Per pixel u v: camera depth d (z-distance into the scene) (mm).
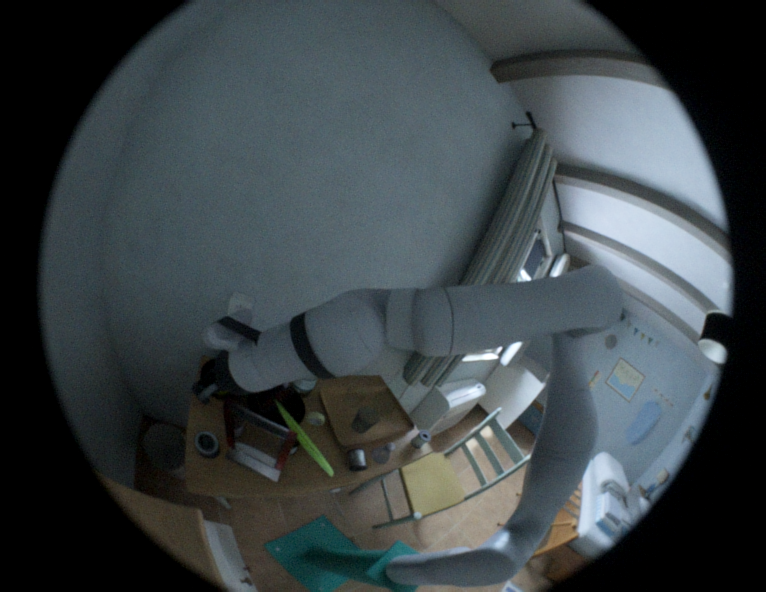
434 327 157
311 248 528
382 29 255
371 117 428
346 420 560
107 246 154
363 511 613
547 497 78
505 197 735
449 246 782
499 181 771
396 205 594
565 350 182
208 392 171
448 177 635
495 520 574
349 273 621
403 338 182
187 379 445
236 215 388
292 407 495
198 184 298
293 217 467
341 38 245
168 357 382
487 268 699
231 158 317
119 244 189
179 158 234
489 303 158
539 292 153
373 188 535
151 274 291
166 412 403
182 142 218
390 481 894
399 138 494
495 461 609
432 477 680
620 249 862
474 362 1559
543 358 2494
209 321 444
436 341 158
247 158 339
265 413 427
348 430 522
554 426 132
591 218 1012
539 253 1527
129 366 267
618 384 1243
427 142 537
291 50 220
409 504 497
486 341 157
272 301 532
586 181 681
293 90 300
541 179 643
